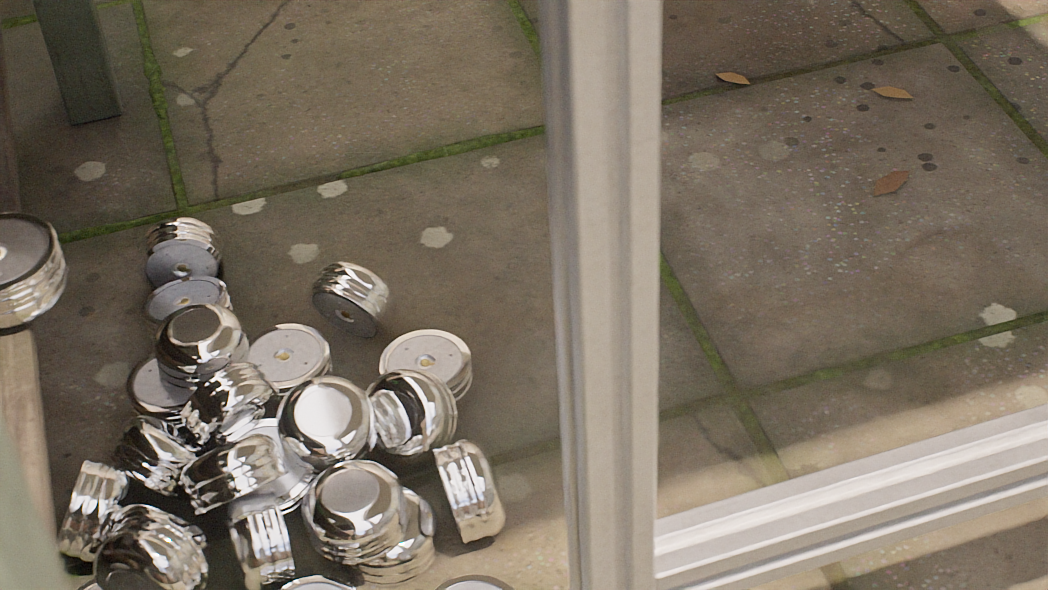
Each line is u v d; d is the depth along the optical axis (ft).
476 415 4.265
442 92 5.365
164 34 5.723
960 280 4.546
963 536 3.880
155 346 4.199
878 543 3.123
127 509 3.779
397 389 4.036
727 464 4.090
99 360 4.507
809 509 3.093
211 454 3.742
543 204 4.900
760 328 4.448
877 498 3.067
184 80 5.502
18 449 2.926
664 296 4.566
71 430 4.313
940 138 5.029
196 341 4.171
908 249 4.655
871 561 3.841
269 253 4.802
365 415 3.943
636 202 2.330
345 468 3.818
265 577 3.725
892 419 4.172
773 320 4.469
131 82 5.510
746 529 3.029
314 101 5.368
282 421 3.931
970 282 4.537
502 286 4.636
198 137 5.255
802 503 3.097
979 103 5.152
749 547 2.999
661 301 4.551
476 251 4.756
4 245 3.171
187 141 5.242
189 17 5.797
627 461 2.733
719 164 4.996
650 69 2.178
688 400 4.262
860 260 4.631
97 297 4.705
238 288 4.694
